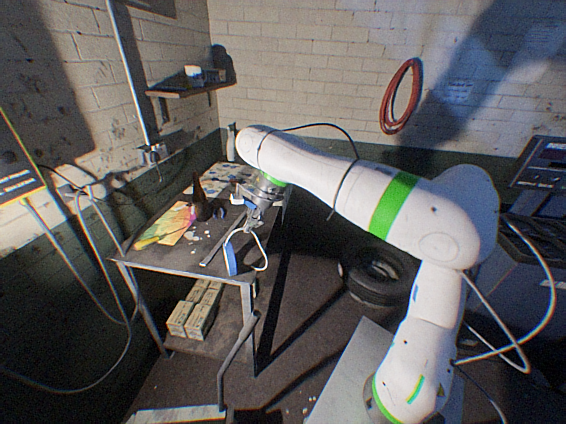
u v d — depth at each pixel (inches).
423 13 51.05
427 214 13.07
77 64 29.27
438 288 21.92
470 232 12.13
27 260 26.84
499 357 60.34
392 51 55.55
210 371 54.74
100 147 33.90
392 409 21.36
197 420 37.19
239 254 38.82
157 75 43.22
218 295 61.53
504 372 58.10
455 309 22.08
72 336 33.60
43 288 28.92
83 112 30.81
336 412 24.57
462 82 56.50
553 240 47.61
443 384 19.17
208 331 55.62
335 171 16.46
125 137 38.01
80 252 33.06
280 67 61.24
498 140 62.15
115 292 37.11
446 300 21.89
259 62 61.41
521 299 48.70
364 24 53.70
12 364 26.77
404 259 72.79
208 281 64.97
